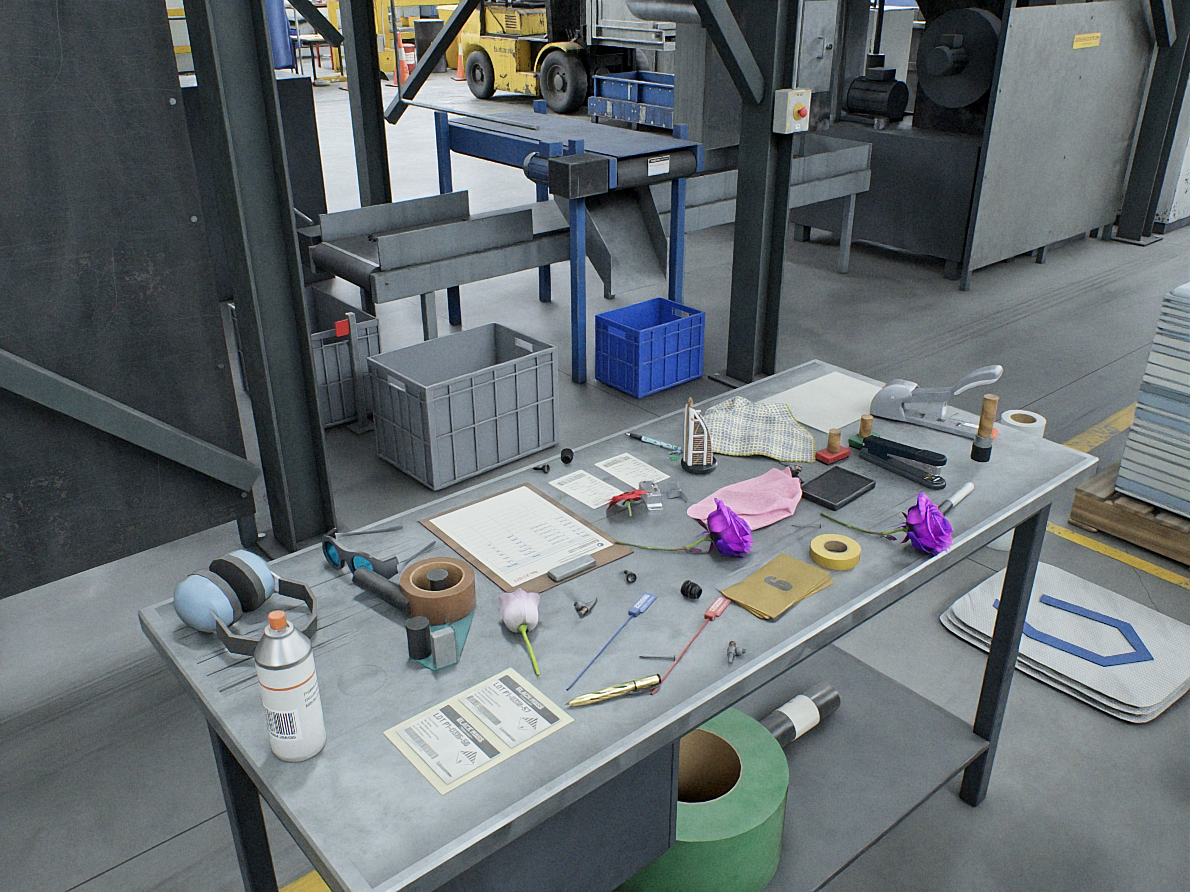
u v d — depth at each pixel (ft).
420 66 22.272
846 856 6.511
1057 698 8.852
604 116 36.995
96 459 9.698
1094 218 21.678
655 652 4.711
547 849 4.494
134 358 9.606
